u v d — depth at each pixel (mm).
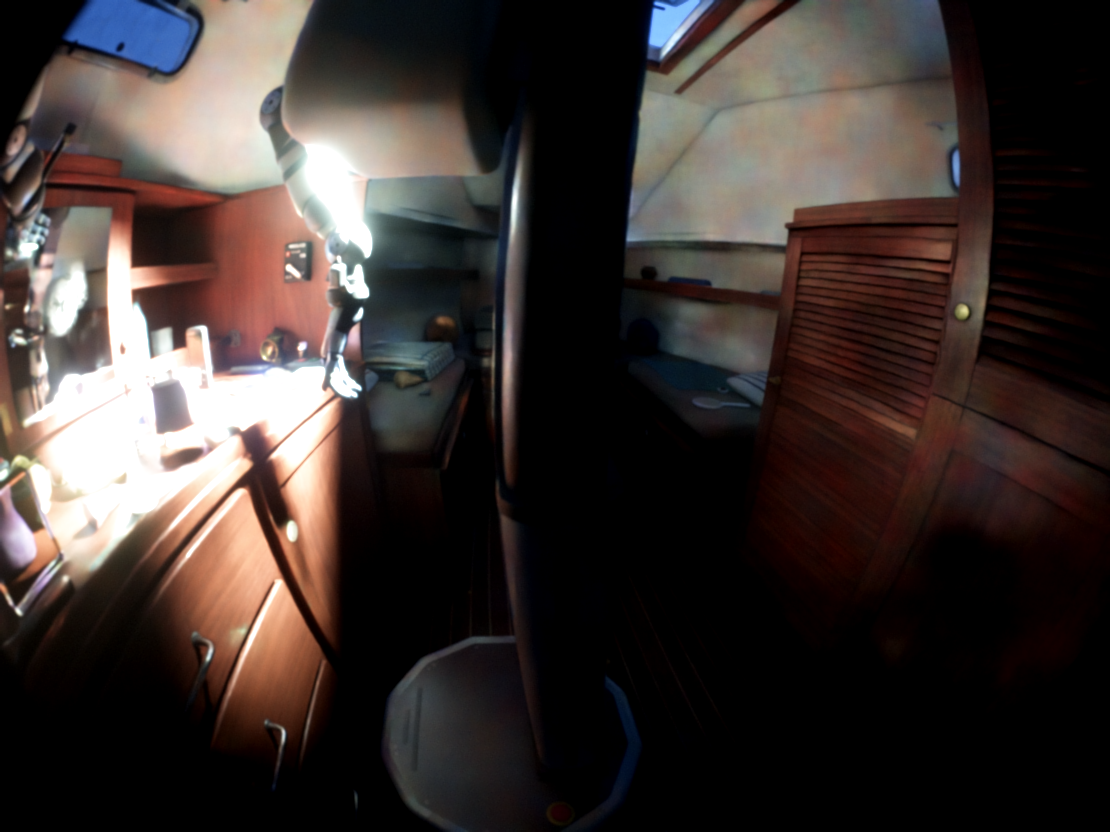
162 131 235
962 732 323
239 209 568
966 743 305
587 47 195
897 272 719
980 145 350
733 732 748
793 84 1124
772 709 811
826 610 901
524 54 214
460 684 608
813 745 642
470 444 1773
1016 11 166
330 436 625
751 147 1480
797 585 1031
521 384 267
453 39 144
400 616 969
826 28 716
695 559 1407
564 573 309
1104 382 236
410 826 377
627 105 221
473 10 136
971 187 390
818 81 1049
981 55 275
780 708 812
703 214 1823
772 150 1411
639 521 1699
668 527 1532
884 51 722
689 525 1351
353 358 817
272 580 348
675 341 2524
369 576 748
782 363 1133
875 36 667
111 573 81
